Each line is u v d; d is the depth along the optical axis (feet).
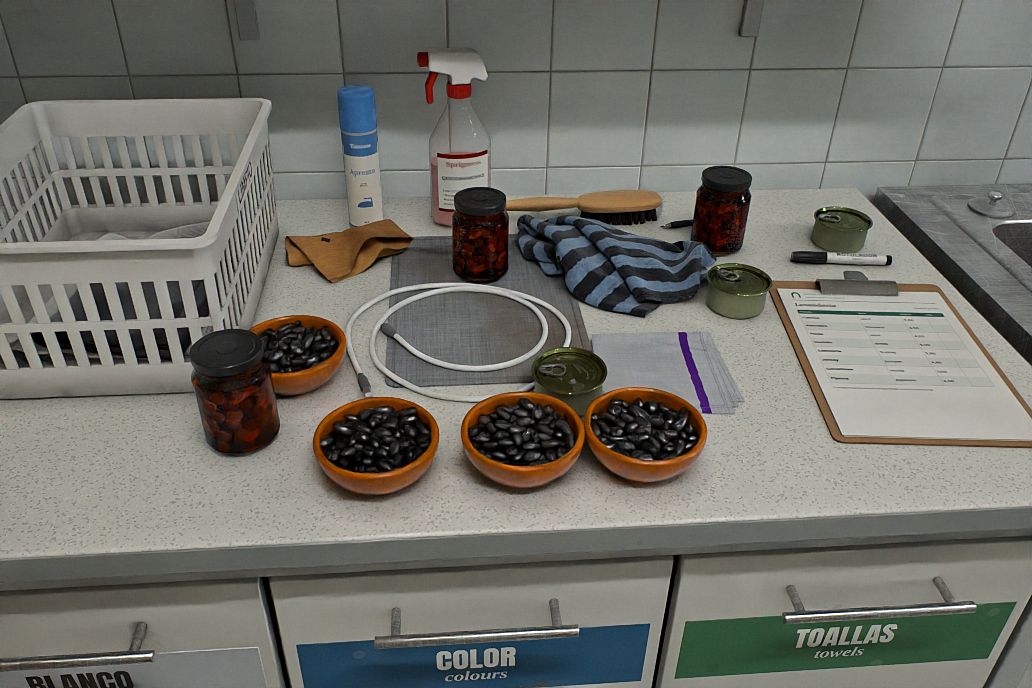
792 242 4.165
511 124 4.418
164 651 2.927
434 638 2.795
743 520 2.669
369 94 3.863
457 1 4.063
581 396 2.986
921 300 3.712
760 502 2.721
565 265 3.699
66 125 3.838
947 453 2.925
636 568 2.888
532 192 4.638
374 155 4.020
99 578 2.717
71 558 2.514
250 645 2.946
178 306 3.499
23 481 2.748
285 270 3.870
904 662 3.311
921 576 3.035
